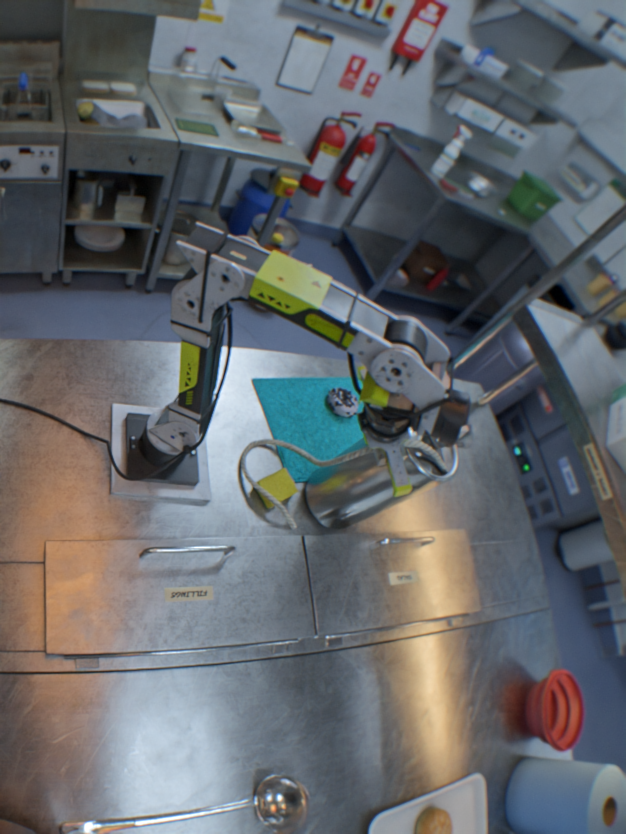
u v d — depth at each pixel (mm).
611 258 1257
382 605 714
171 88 1478
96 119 1391
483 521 811
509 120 1193
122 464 834
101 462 847
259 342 2097
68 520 807
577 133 1194
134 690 704
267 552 752
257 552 752
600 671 1426
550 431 1510
